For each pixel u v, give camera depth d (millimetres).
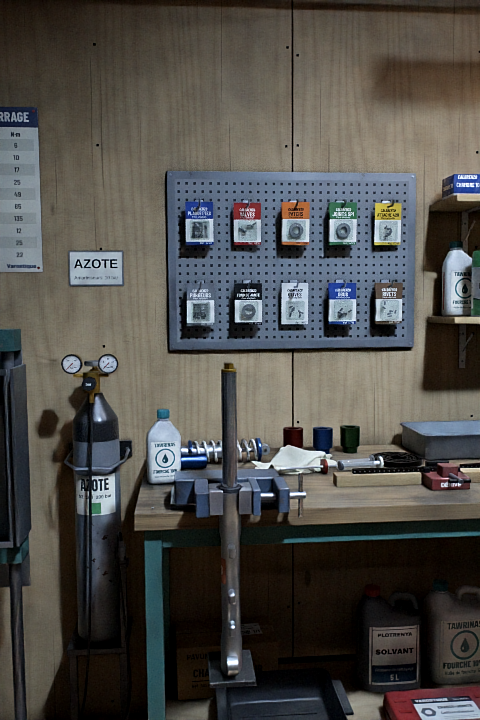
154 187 2074
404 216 2132
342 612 2242
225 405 1383
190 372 2132
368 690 1984
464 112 2138
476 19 2117
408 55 2108
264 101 2081
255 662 1966
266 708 1899
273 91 2081
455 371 2207
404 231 2136
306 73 2085
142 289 2097
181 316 2097
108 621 2004
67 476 2126
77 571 2015
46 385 2096
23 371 1840
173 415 2138
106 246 2077
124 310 2098
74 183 2053
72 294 2080
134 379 2118
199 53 2053
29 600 2148
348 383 2179
